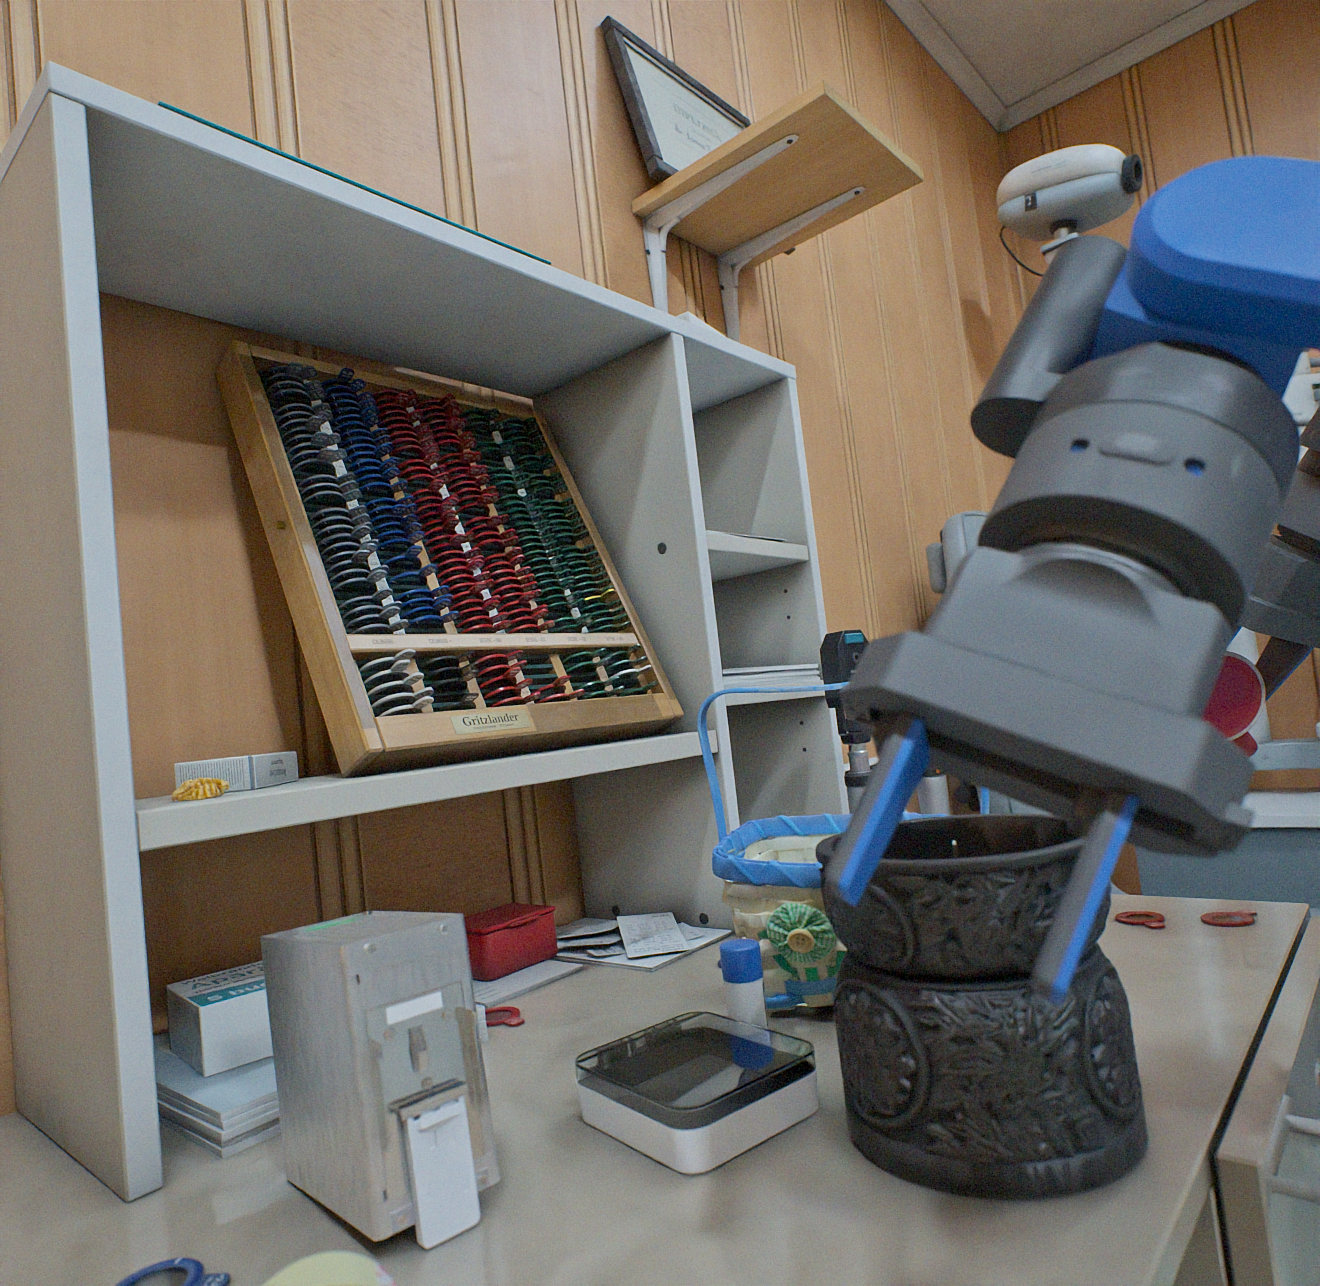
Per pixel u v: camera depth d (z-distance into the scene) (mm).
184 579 731
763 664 1087
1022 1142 369
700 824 884
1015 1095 371
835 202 1260
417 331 830
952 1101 378
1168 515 267
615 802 962
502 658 757
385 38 957
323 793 559
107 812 466
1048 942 247
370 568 720
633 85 1210
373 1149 381
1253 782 2234
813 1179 404
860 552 1623
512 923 789
